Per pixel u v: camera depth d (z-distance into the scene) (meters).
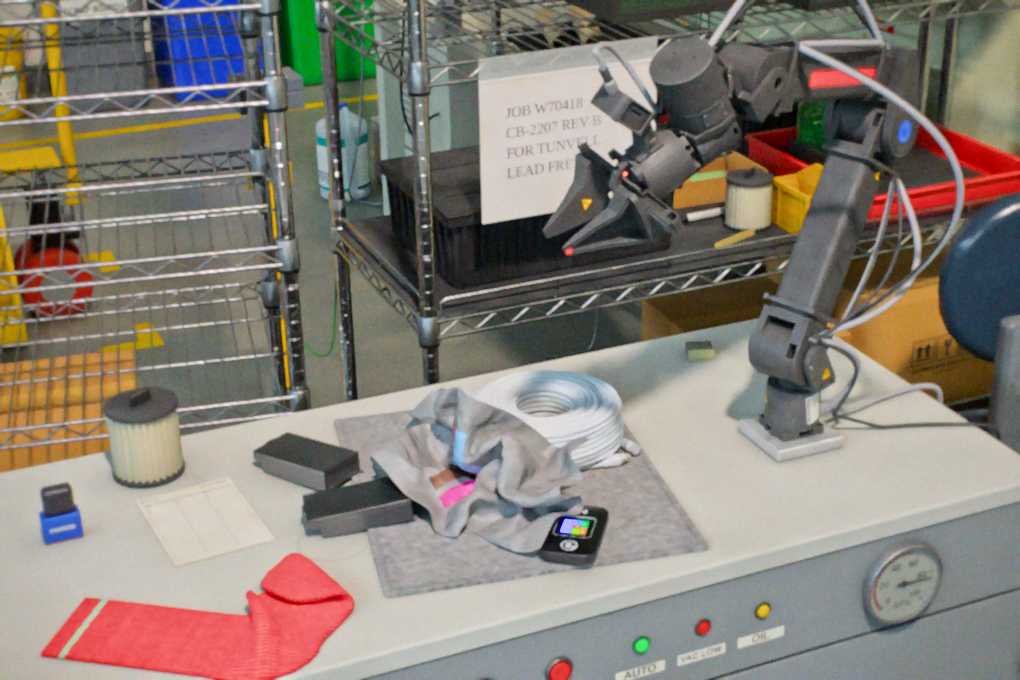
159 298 4.122
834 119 1.724
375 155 4.885
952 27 3.121
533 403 1.804
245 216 4.680
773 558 1.593
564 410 1.801
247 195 4.852
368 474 1.733
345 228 2.660
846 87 1.625
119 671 1.422
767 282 2.934
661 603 1.557
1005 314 2.396
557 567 1.555
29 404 2.232
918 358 2.787
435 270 2.473
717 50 1.535
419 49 2.147
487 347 3.806
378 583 1.544
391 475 1.634
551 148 2.281
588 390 1.784
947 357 2.817
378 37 4.311
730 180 2.587
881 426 1.811
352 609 1.496
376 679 1.451
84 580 1.559
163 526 1.648
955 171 1.570
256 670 1.409
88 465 1.773
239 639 1.456
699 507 1.664
